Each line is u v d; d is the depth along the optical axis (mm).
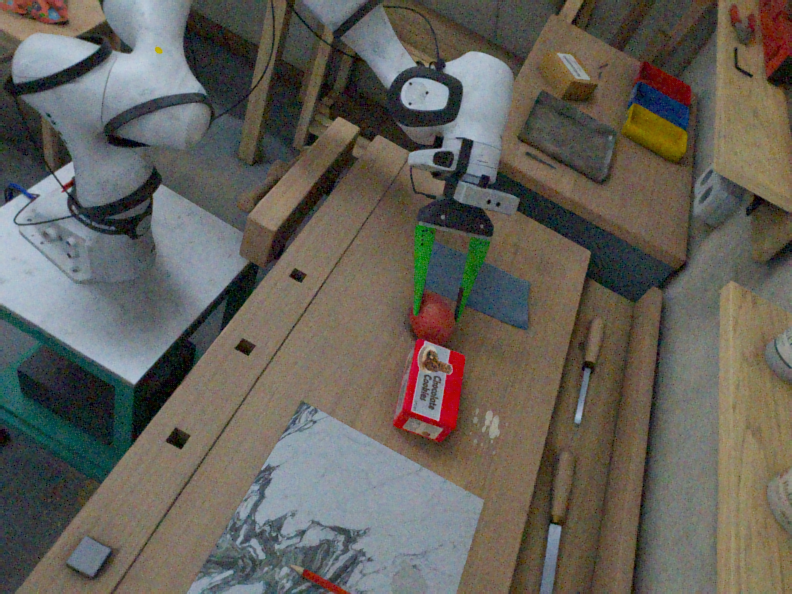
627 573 876
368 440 863
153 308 1096
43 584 644
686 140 1522
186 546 710
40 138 2114
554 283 1193
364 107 2469
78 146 901
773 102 1117
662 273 1326
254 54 2723
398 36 2173
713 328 1060
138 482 733
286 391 868
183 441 806
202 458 775
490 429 942
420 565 783
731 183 1241
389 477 840
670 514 902
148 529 707
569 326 1136
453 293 1084
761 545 541
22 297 1028
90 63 830
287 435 828
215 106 2505
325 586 725
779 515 560
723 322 735
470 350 1023
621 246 1318
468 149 913
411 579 769
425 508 831
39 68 828
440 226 956
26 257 1074
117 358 1020
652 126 1570
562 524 935
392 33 1043
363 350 952
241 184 2297
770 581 522
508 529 855
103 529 692
